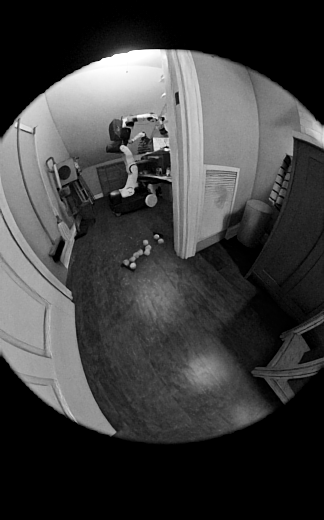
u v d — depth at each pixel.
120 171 2.594
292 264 0.343
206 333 0.468
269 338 0.343
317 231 0.189
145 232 1.183
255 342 0.360
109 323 0.525
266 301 0.521
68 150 1.220
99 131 1.212
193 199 0.582
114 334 0.478
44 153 0.512
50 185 0.764
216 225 0.849
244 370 0.260
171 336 0.476
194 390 0.240
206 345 0.419
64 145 1.029
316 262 0.206
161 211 1.552
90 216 1.653
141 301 0.637
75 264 0.888
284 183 0.334
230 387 0.208
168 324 0.527
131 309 0.598
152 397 0.218
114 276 0.784
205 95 0.212
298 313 0.287
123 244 1.059
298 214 0.264
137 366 0.353
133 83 0.414
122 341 0.452
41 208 0.607
